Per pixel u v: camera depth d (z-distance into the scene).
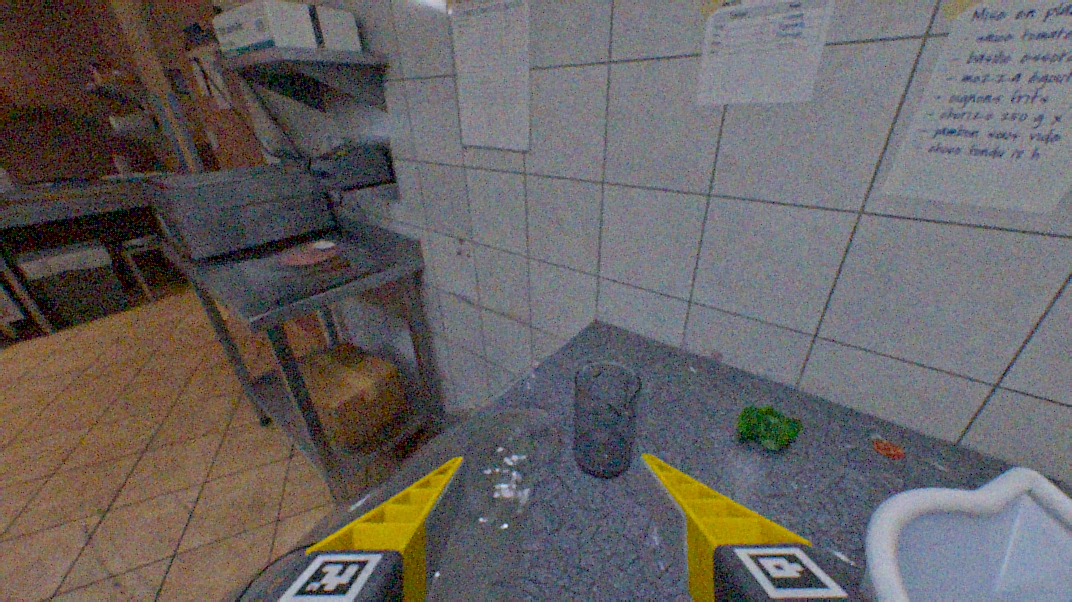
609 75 0.656
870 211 0.511
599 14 0.629
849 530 0.432
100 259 2.673
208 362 2.265
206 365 2.239
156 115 2.719
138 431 1.791
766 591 0.085
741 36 0.525
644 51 0.608
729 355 0.712
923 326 0.522
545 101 0.751
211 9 1.526
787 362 0.652
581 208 0.793
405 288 1.253
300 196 1.384
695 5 0.545
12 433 1.797
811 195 0.544
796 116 0.522
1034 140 0.406
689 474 0.501
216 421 1.838
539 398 0.634
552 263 0.900
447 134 0.956
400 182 1.161
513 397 0.638
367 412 1.373
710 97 0.575
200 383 2.094
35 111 2.754
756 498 0.469
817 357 0.620
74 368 2.241
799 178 0.545
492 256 1.025
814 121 0.512
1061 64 0.379
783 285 0.611
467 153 0.938
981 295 0.476
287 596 0.086
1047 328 0.452
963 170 0.445
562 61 0.699
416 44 0.907
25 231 2.860
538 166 0.820
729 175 0.599
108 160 3.085
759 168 0.571
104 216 3.149
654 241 0.720
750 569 0.092
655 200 0.688
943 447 0.530
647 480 0.163
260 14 0.842
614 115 0.677
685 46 0.571
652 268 0.743
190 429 1.796
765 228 0.596
